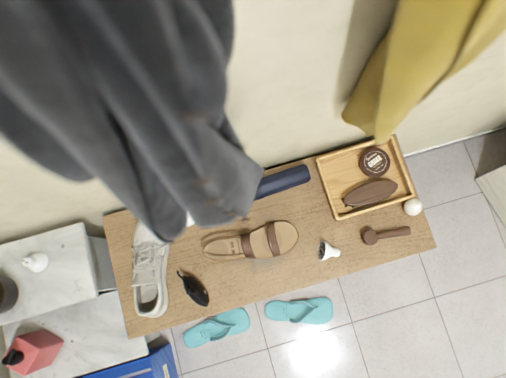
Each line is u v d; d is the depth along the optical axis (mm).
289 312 1411
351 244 1008
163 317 979
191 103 256
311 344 1401
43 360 1097
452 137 1429
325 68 614
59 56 196
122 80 239
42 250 972
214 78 339
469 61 531
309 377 1381
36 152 285
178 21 257
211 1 336
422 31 368
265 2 424
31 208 857
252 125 757
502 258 1451
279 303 1419
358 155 1043
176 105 253
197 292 916
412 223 1017
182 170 376
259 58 530
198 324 1410
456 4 325
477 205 1488
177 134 292
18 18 173
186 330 1414
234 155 459
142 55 214
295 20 470
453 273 1442
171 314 980
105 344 1169
